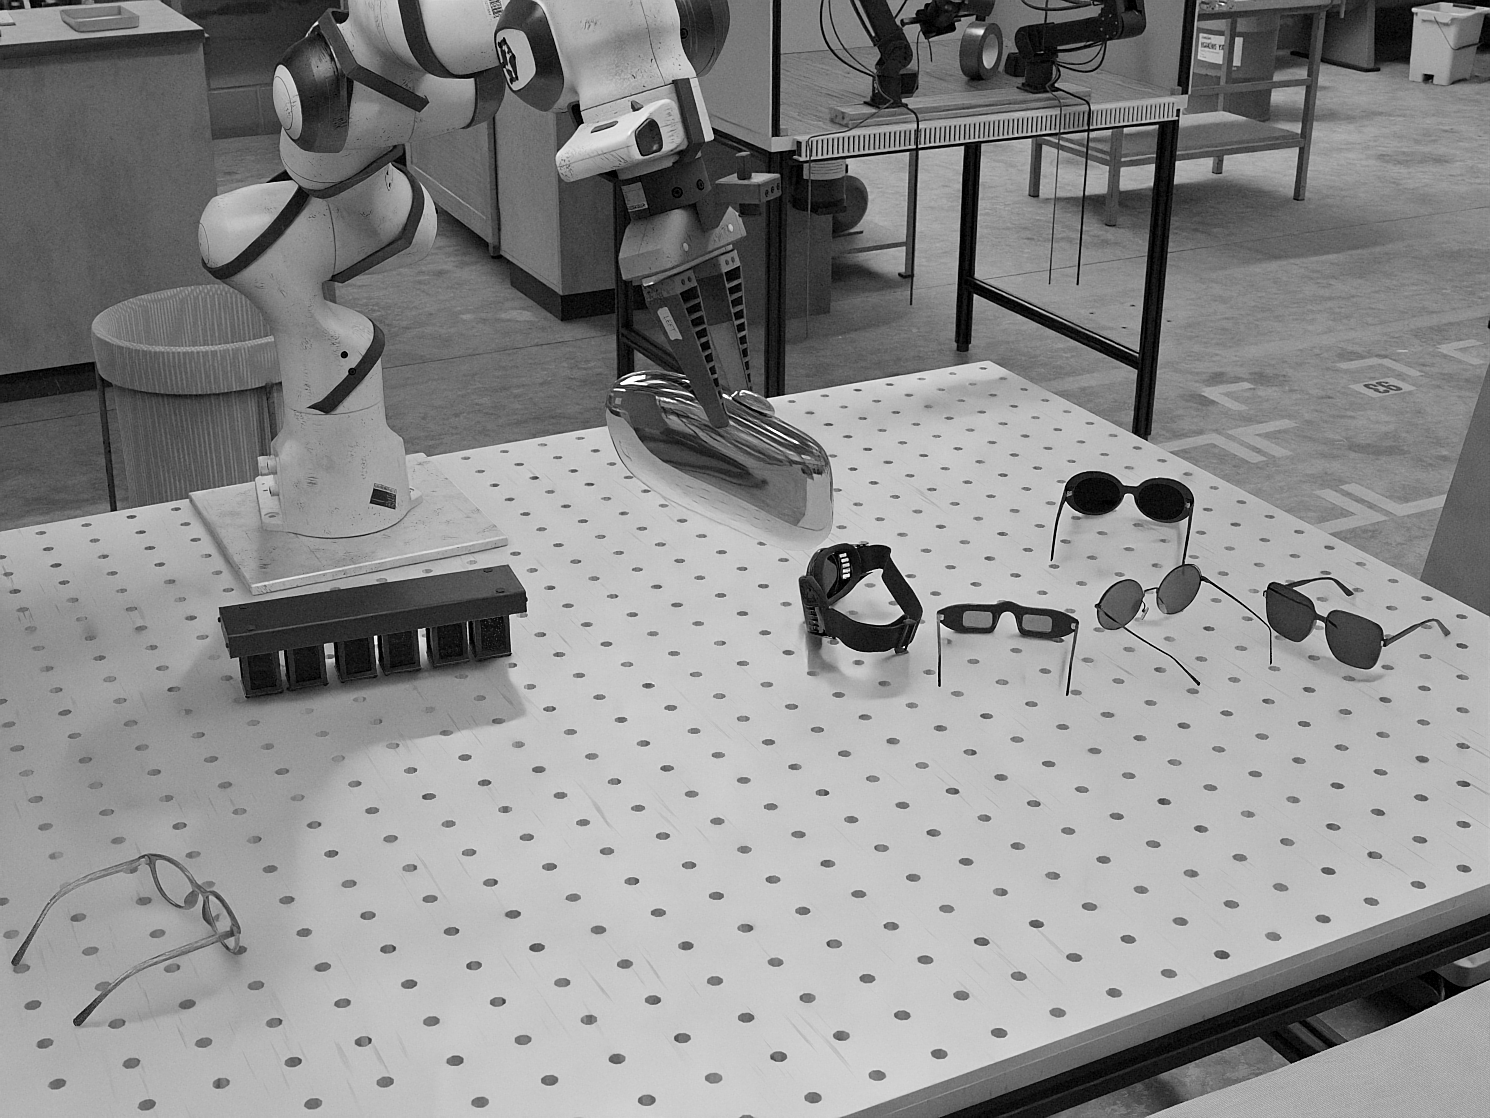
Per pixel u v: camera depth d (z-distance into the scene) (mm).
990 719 1838
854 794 1713
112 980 1460
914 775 1743
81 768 1745
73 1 7306
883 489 2355
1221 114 7306
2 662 1931
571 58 1398
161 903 1553
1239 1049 2690
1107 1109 2576
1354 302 5938
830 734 1810
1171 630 2011
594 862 1613
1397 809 1693
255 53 7886
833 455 2462
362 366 2133
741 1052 1390
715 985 1476
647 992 1453
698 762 1762
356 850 1627
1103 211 6929
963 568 2148
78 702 1857
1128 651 1979
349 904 1555
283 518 2194
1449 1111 1403
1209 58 8259
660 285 1409
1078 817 1680
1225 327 5697
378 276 6131
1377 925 1536
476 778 1734
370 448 2177
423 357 5404
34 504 4438
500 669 1925
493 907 1553
